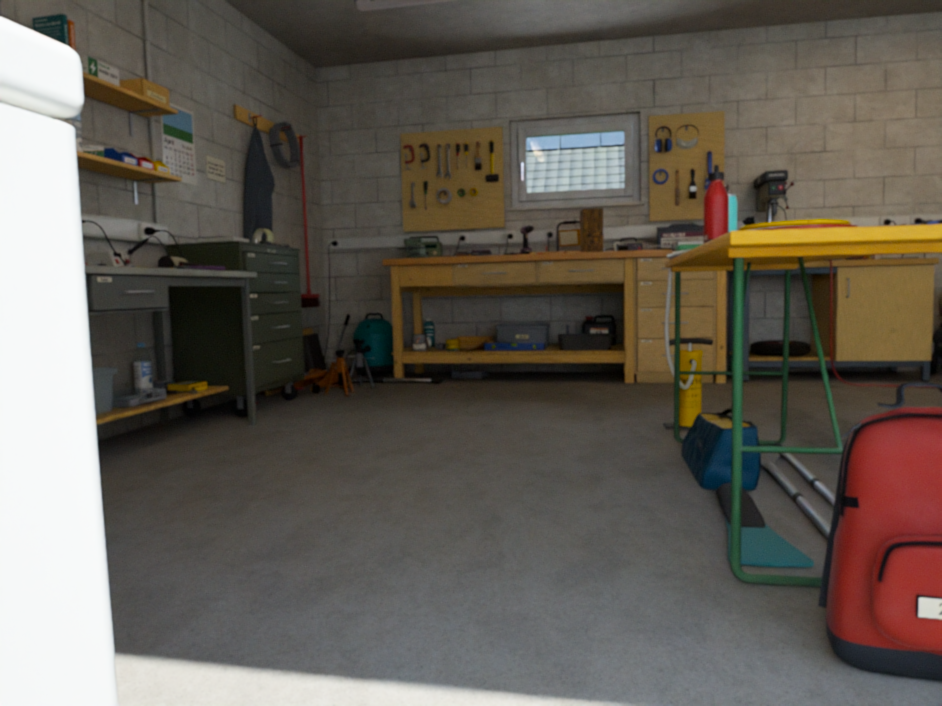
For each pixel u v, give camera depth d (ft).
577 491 7.186
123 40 10.911
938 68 15.263
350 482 7.741
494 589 4.875
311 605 4.687
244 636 4.274
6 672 1.435
